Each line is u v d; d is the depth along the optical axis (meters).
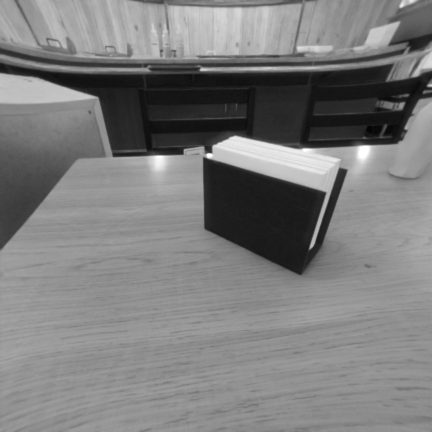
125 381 0.205
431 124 0.456
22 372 0.214
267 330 0.241
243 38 2.674
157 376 0.208
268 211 0.283
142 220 0.391
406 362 0.221
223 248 0.337
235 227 0.328
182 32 2.584
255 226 0.305
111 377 0.207
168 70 1.905
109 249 0.336
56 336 0.236
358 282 0.290
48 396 0.199
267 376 0.208
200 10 2.514
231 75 2.226
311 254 0.322
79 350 0.226
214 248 0.337
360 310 0.259
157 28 2.546
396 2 2.762
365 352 0.225
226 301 0.267
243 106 2.366
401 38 2.516
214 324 0.246
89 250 0.334
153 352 0.224
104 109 2.240
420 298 0.273
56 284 0.287
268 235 0.299
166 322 0.248
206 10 2.519
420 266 0.311
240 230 0.325
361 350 0.226
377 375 0.211
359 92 0.917
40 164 0.627
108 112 2.257
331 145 1.004
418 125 0.468
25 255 0.326
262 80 2.280
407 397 0.202
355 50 2.271
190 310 0.259
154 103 0.852
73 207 0.422
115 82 2.151
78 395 0.198
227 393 0.198
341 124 0.967
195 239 0.353
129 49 2.086
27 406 0.196
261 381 0.205
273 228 0.289
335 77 2.343
